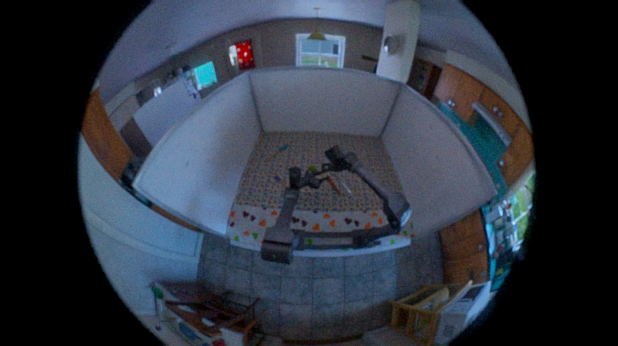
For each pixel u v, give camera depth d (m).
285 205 0.454
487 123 0.487
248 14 0.890
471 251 0.415
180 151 0.383
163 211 0.762
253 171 1.011
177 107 1.317
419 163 0.711
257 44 1.983
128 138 0.732
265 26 1.634
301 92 0.999
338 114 1.155
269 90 0.983
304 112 1.160
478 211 0.516
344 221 0.767
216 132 0.628
